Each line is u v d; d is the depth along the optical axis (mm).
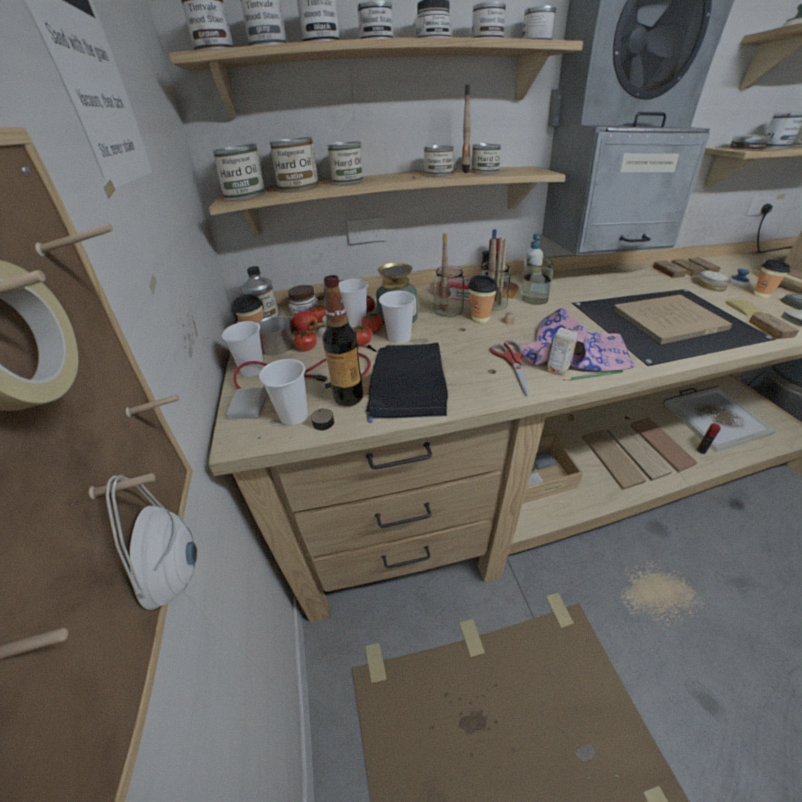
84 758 282
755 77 1091
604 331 1041
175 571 414
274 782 710
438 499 1016
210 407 863
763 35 1005
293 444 760
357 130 1012
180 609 524
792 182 1397
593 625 1234
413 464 913
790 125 1127
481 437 911
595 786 906
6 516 258
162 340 654
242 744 609
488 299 1044
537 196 1229
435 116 1029
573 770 933
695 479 1428
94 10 534
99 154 497
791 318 1046
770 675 1068
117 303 511
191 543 448
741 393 1818
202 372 847
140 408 462
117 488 361
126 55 620
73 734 276
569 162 1075
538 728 1012
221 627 651
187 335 785
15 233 308
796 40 989
